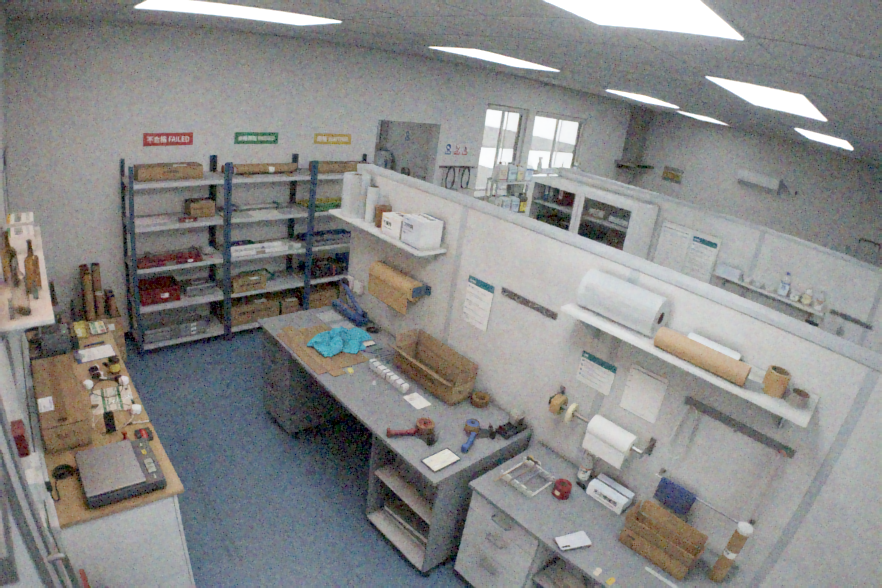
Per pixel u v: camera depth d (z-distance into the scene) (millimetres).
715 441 2156
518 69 5701
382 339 3789
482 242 3088
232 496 3167
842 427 1718
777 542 1937
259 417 4016
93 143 3945
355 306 3967
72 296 4225
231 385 4359
